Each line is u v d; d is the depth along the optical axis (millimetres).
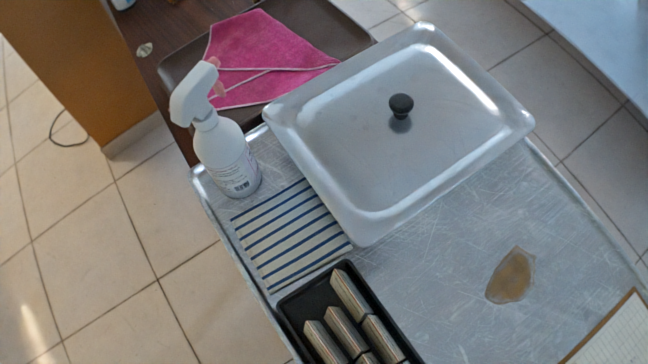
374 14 2075
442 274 620
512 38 1918
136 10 1196
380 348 567
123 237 1716
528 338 559
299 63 923
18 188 1916
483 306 591
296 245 659
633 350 514
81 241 1734
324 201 582
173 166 1832
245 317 1518
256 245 667
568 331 552
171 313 1554
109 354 1505
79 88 1527
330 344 573
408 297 613
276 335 1478
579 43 1585
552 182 656
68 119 2058
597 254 593
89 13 1319
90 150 1941
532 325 567
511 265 609
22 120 2126
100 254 1696
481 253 625
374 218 562
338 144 616
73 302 1615
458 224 649
